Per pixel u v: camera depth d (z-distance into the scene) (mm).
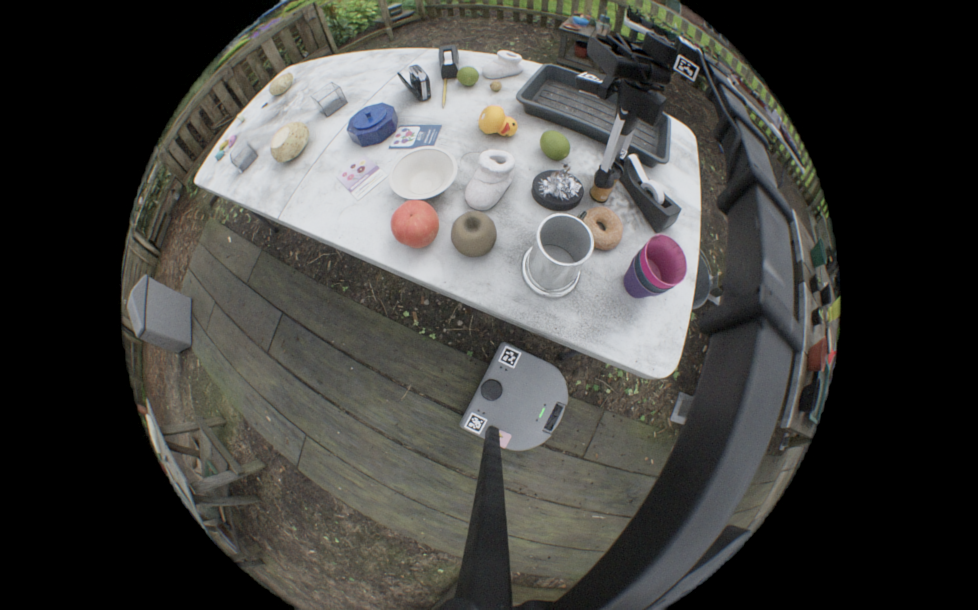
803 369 364
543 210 555
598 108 624
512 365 1054
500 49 1786
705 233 1320
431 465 1122
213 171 694
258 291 1349
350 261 1357
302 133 585
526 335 1241
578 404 1158
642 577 57
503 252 537
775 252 89
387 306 1297
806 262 438
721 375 99
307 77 777
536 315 508
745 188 111
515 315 509
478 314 1270
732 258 122
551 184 538
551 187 537
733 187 121
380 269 1337
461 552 998
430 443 1147
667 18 972
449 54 633
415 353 1239
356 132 577
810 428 272
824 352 271
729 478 65
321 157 626
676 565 55
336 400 1201
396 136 620
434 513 1062
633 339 489
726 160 145
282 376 1233
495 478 455
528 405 1017
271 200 606
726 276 125
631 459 1078
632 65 222
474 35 1890
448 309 1282
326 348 1258
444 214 561
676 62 183
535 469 1100
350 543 1001
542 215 552
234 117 1543
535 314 508
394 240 553
